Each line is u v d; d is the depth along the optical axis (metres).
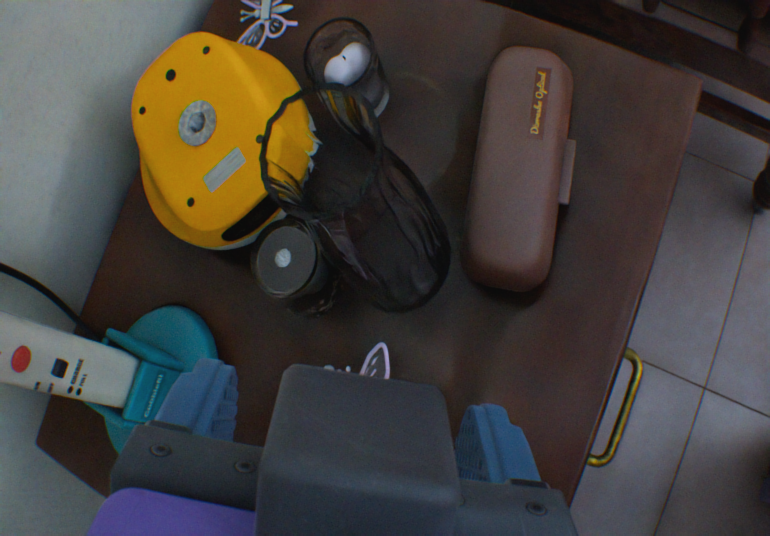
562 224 0.558
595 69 0.577
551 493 0.159
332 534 0.115
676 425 1.059
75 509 0.769
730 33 0.763
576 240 0.553
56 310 0.656
